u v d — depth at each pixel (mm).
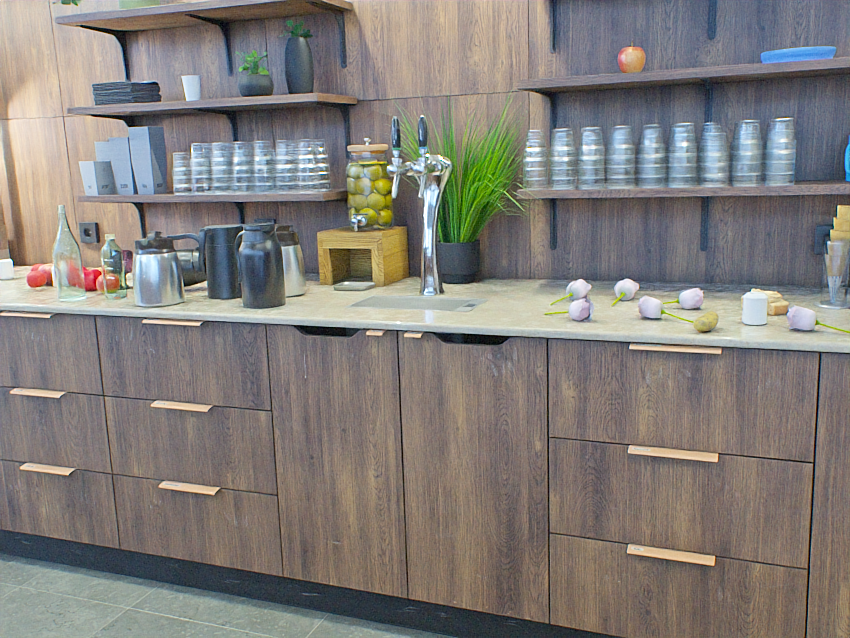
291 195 2774
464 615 2384
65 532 2813
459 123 2812
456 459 2230
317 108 2992
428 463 2263
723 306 2250
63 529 2814
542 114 2707
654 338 1956
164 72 3194
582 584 2167
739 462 1962
